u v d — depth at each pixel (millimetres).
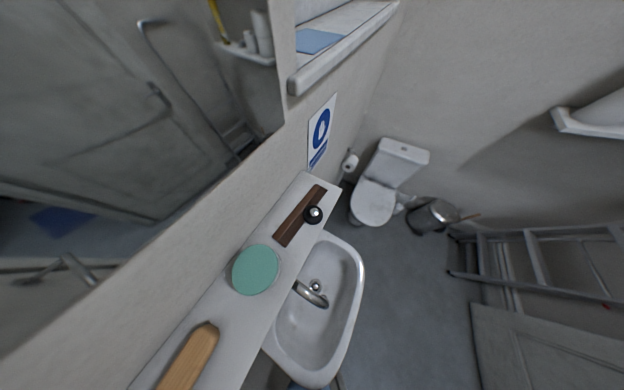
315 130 341
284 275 255
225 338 215
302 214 314
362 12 369
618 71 633
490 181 1077
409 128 1063
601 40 604
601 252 953
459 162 1075
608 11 572
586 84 669
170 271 163
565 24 603
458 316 1198
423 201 1519
